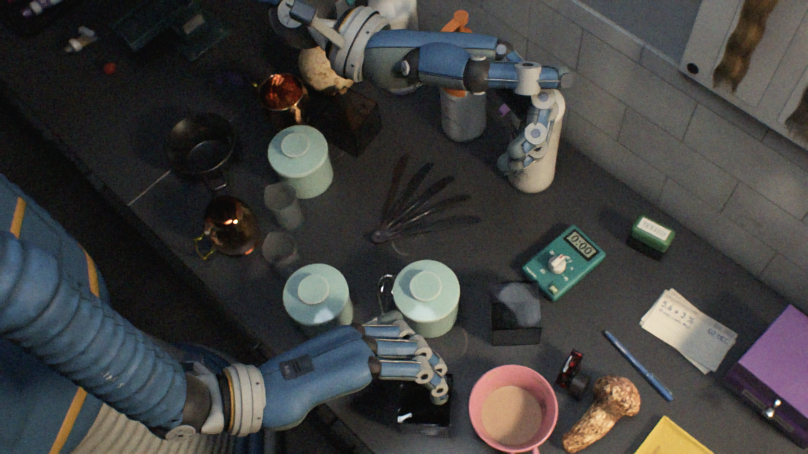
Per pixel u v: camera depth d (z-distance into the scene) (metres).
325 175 1.408
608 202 1.383
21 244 0.731
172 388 0.903
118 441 1.515
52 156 2.656
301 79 1.556
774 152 1.063
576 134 1.397
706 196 1.244
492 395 1.235
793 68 0.928
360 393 1.268
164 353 0.912
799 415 1.113
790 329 1.158
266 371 1.014
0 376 1.149
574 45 1.222
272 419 0.976
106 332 0.801
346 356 1.019
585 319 1.292
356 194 1.431
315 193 1.426
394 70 0.923
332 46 0.936
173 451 1.676
